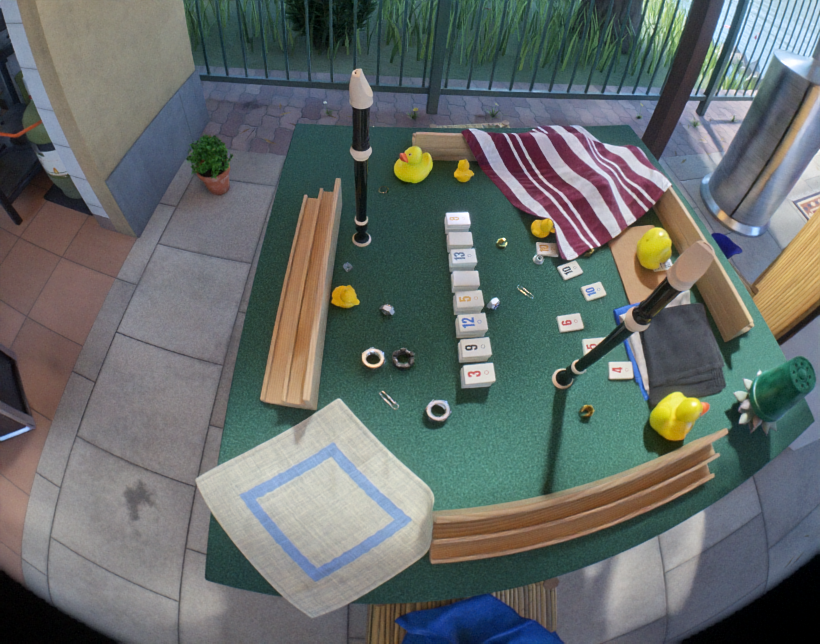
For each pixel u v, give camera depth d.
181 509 0.352
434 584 0.118
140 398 0.606
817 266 0.497
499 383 0.368
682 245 0.529
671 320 0.404
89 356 0.656
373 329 0.445
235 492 0.204
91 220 1.125
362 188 0.519
